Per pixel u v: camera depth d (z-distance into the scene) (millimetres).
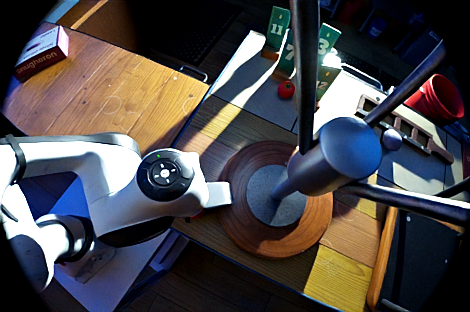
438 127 741
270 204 556
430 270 525
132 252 634
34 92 658
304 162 284
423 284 511
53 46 645
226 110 684
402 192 181
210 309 1381
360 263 560
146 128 643
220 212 546
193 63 2024
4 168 171
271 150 613
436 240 556
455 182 668
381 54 2315
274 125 679
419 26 1777
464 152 703
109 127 635
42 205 1500
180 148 630
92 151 281
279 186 490
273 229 542
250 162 596
